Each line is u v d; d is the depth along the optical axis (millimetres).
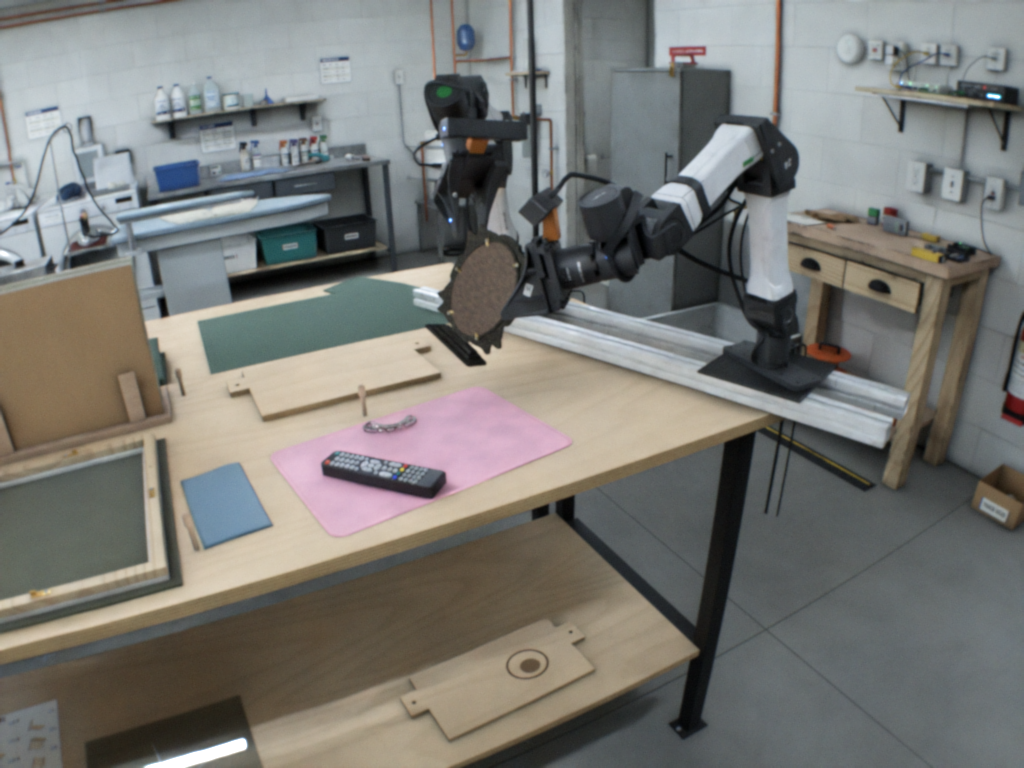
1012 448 2300
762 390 1122
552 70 4556
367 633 1524
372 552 864
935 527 2204
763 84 3004
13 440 1074
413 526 897
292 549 856
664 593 2032
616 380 1284
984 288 2243
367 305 2001
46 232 3897
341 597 1637
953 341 2368
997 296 2237
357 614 1582
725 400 1193
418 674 1395
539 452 1054
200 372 1610
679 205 901
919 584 1953
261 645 1486
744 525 2314
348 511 928
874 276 2299
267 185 4672
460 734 1253
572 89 4506
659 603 1603
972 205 2238
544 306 958
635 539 2281
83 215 2885
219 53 4669
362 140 5466
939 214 2382
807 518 2323
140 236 2905
